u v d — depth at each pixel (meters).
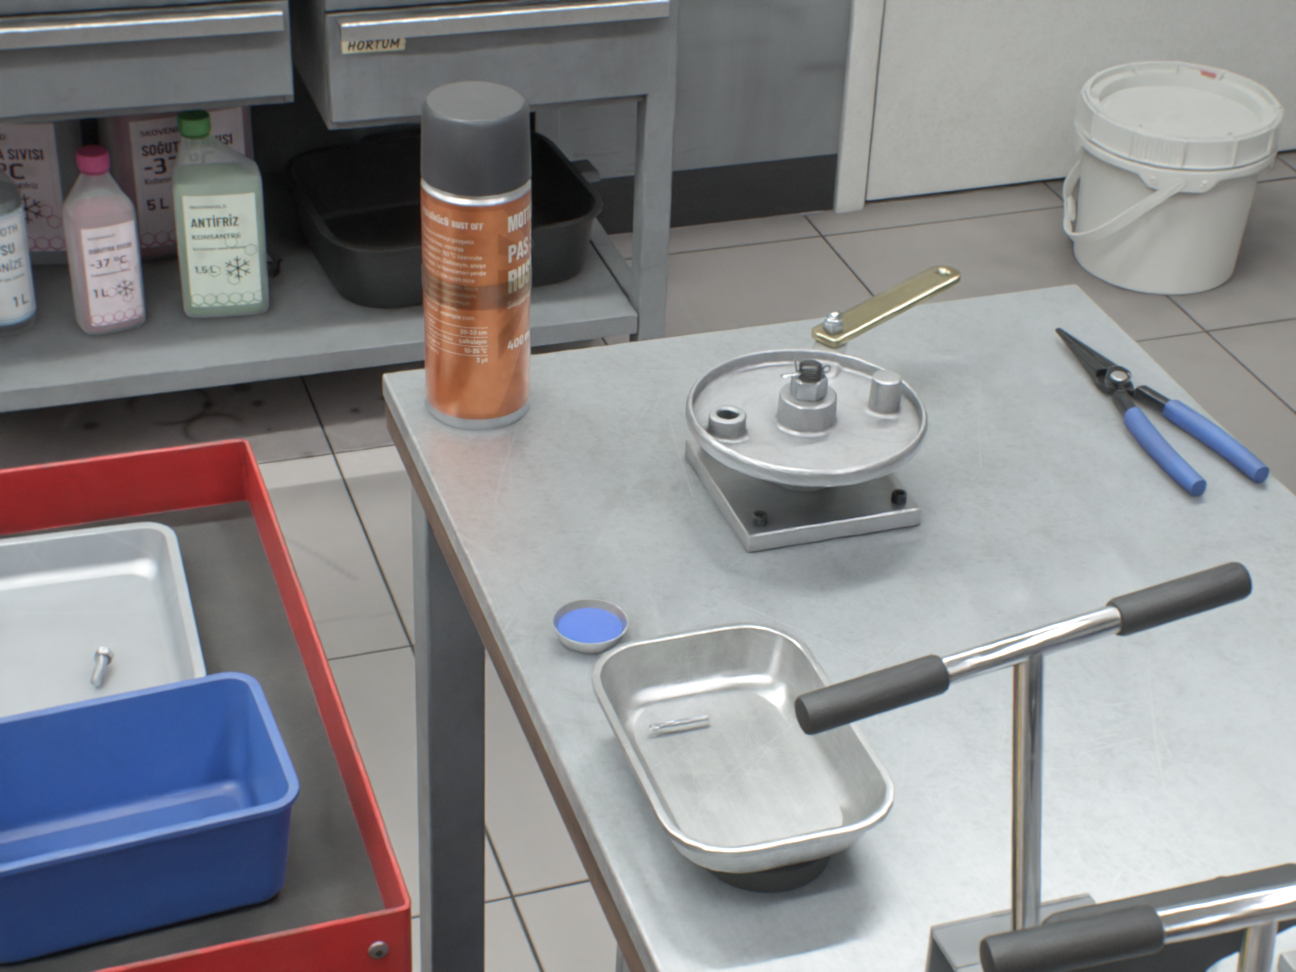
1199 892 0.774
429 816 1.574
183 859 1.124
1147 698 1.206
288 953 1.094
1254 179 3.534
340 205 3.284
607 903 1.098
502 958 2.293
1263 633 1.261
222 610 1.378
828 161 3.736
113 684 1.312
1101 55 3.811
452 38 2.794
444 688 1.517
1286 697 1.213
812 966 1.027
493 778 2.524
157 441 3.081
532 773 2.534
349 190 3.281
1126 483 1.386
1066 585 1.291
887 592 1.277
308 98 3.379
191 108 2.744
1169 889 0.776
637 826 1.101
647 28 2.874
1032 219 3.789
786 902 1.061
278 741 1.167
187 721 1.212
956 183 3.846
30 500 1.429
